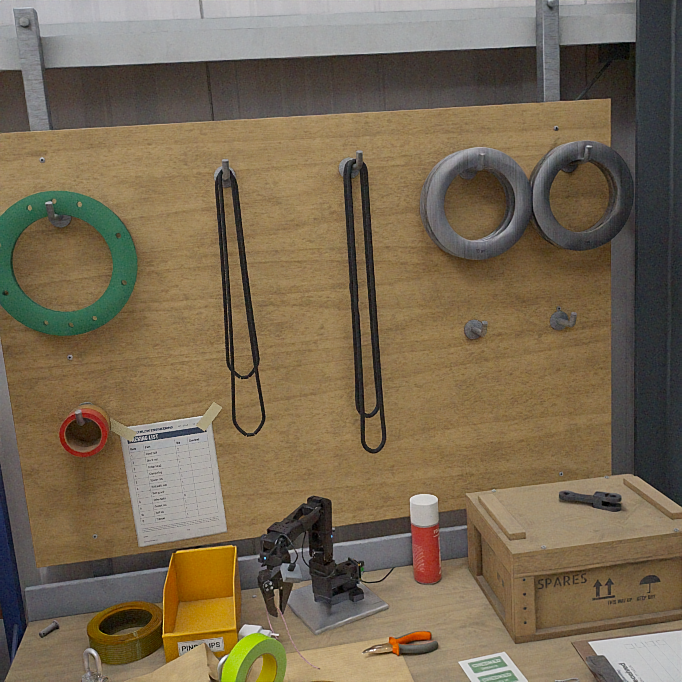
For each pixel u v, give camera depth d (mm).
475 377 1898
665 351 2019
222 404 1805
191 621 1746
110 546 1821
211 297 1756
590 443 1984
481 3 1995
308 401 1838
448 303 1853
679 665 1471
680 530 1591
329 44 1758
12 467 2008
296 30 1741
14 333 1698
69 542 1803
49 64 1669
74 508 1791
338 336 1822
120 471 1793
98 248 1696
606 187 1867
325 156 1742
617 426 2282
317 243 1774
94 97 1881
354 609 1735
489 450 1940
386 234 1797
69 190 1664
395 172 1775
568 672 1482
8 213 1604
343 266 1794
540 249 1867
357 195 1770
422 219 1782
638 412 2038
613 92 2097
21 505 2030
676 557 1613
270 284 1773
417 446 1906
